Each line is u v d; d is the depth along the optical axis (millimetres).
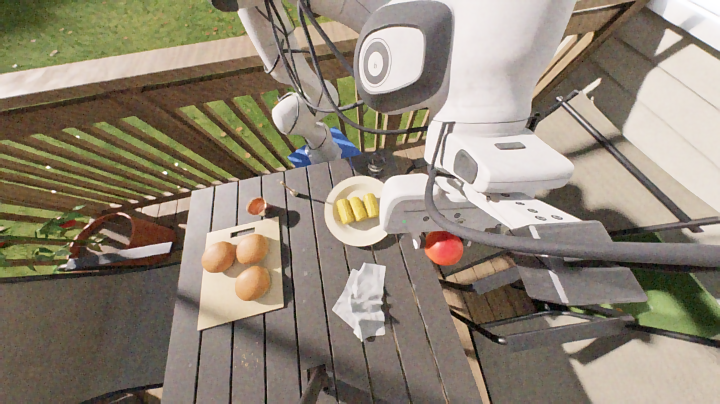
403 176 229
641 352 565
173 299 807
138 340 760
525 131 146
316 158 815
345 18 255
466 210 215
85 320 698
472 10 115
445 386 446
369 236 572
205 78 668
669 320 837
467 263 826
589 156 588
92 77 559
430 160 187
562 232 95
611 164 550
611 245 61
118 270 802
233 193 663
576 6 695
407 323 498
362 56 164
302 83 501
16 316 582
